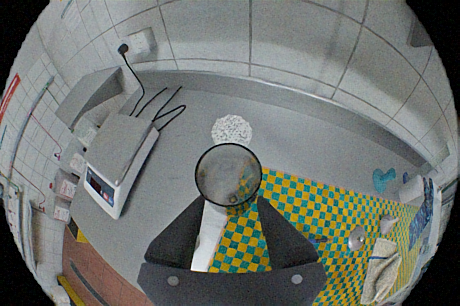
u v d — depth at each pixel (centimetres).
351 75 24.3
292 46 26.2
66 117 36.4
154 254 6.5
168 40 33.7
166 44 35.2
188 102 45.9
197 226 11.1
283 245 7.9
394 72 14.6
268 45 28.4
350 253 20.4
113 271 78.4
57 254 56.6
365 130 33.0
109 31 29.8
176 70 43.3
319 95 33.8
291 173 32.5
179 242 7.9
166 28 29.8
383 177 25.4
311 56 26.2
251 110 42.3
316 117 39.4
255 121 40.3
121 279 75.3
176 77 44.8
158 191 32.3
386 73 16.8
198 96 46.9
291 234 8.8
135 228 27.8
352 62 21.4
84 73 57.3
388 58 13.4
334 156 33.4
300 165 33.2
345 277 17.3
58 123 85.9
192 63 40.3
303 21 19.6
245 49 31.5
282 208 28.8
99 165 28.3
